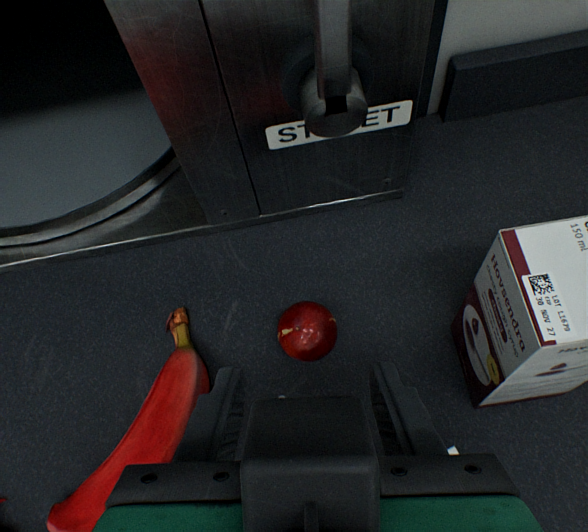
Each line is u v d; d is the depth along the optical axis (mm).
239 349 381
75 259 425
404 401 222
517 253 245
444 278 388
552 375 280
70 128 442
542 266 242
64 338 397
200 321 392
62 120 447
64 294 413
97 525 139
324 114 267
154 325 395
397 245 403
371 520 125
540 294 236
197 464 164
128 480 157
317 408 149
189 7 241
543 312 233
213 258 413
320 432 136
